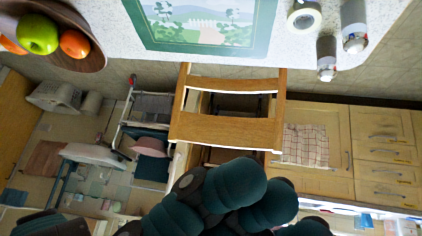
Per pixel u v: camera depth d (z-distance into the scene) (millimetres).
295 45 463
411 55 1370
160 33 490
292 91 1914
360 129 1663
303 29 400
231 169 55
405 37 1262
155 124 1901
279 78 782
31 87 2632
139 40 529
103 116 2686
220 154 2326
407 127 1618
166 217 55
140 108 2001
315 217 64
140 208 2215
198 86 866
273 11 393
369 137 1620
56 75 2400
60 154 2077
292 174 1592
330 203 1488
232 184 53
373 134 1629
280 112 754
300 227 63
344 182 1530
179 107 833
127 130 1909
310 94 1882
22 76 2517
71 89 2497
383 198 1470
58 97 2377
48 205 2179
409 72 1502
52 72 2353
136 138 2088
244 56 513
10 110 2429
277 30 435
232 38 468
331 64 396
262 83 818
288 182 65
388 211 1419
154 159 2270
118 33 519
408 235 1506
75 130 2659
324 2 367
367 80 1645
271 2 378
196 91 1883
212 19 432
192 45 508
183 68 871
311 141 1602
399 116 1662
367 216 1646
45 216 55
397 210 1415
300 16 377
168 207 57
